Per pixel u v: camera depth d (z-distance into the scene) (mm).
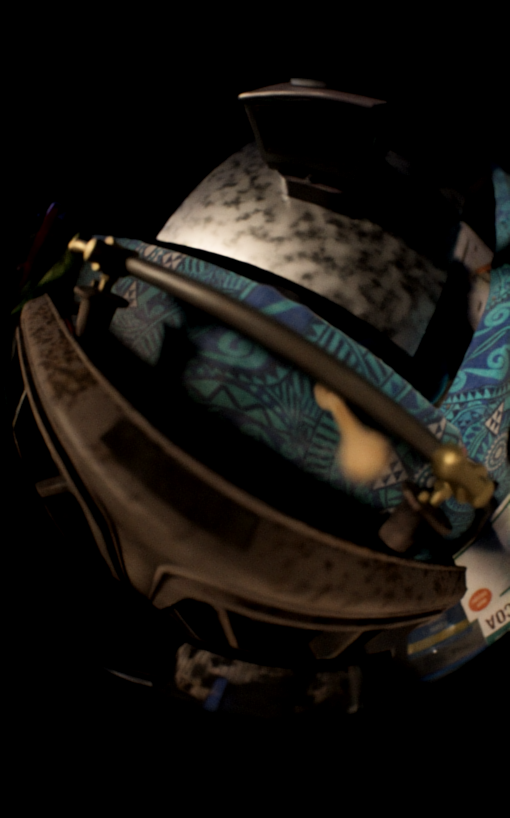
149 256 136
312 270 231
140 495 53
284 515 76
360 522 168
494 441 128
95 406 64
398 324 231
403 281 214
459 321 500
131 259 74
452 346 751
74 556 88
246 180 195
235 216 220
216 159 641
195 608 81
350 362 137
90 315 81
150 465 64
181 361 155
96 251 55
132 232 872
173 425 132
